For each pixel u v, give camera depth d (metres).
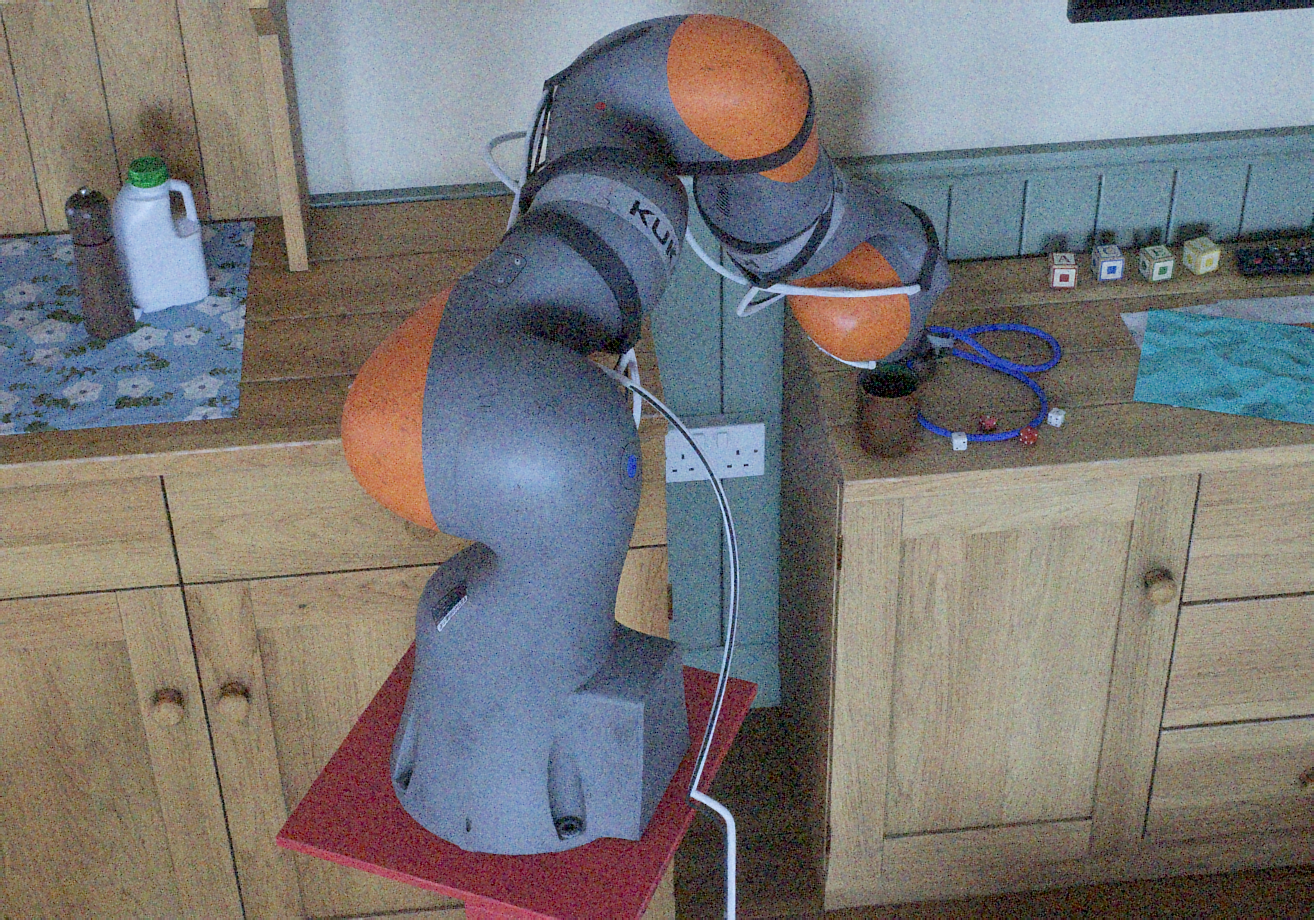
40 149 2.621
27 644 2.487
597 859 1.942
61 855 2.696
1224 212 2.891
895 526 2.585
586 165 1.921
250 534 2.429
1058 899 3.011
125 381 2.438
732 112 1.985
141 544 2.421
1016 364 2.669
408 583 2.493
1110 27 2.723
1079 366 2.692
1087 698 2.795
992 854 2.935
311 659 2.555
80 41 2.546
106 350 2.486
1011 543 2.630
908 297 2.308
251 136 2.640
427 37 2.634
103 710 2.567
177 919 2.783
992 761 2.843
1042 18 2.706
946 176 2.802
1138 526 2.625
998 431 2.591
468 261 2.621
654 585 2.533
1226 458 2.559
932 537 2.612
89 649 2.511
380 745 2.058
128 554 2.428
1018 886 3.015
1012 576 2.661
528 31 2.643
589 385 1.776
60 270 2.619
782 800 3.165
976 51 2.723
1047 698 2.787
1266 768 2.893
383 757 2.045
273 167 2.668
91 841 2.688
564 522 1.766
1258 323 2.750
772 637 3.244
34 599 2.451
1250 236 2.918
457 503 1.766
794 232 2.154
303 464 2.381
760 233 2.146
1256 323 2.750
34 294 2.579
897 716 2.778
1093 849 2.950
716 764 2.033
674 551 3.129
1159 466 2.555
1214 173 2.854
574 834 1.949
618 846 1.954
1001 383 2.667
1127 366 2.690
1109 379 2.669
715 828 3.124
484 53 2.654
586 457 1.751
